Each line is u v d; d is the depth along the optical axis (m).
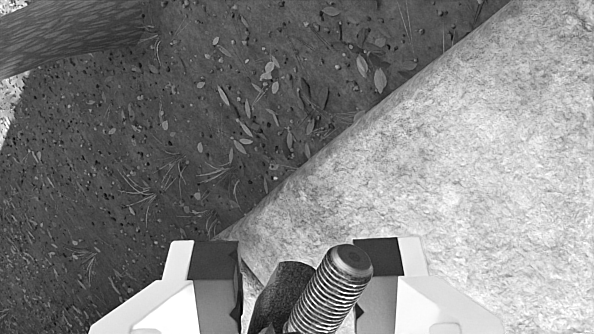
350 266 0.135
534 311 0.510
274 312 0.168
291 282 0.177
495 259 0.511
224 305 0.156
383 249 0.161
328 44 1.512
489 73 0.444
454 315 0.138
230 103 1.795
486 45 0.436
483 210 0.498
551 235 0.470
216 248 0.163
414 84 0.489
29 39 1.642
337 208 0.592
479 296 0.538
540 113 0.434
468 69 0.453
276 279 0.179
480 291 0.535
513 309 0.522
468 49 0.446
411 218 0.545
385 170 0.539
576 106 0.415
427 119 0.492
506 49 0.428
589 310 0.477
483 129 0.467
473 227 0.511
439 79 0.470
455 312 0.139
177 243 0.165
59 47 1.711
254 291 0.740
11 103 2.594
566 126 0.426
